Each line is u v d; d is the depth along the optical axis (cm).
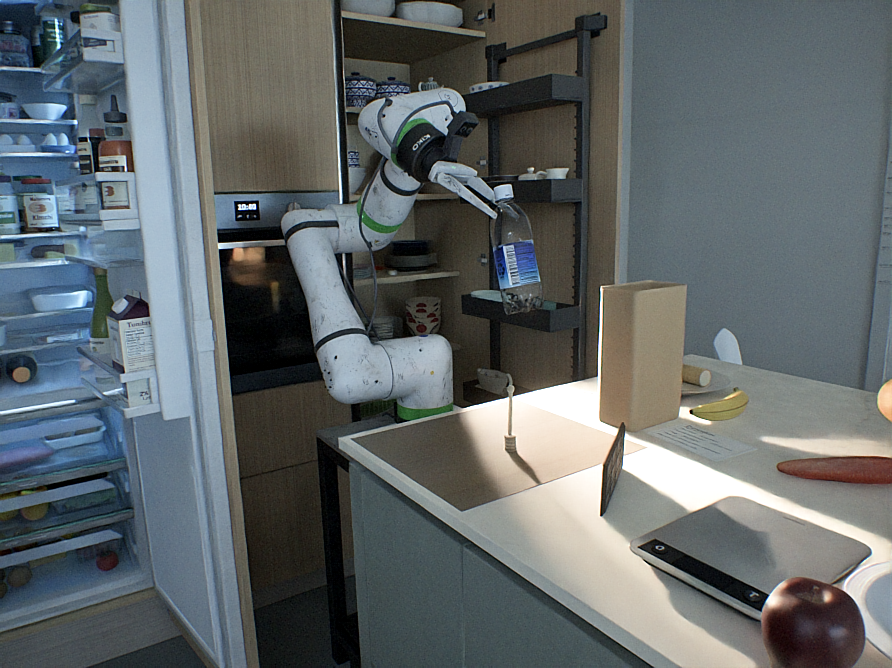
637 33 346.6
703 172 325.2
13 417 169.2
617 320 112.0
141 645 195.1
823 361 287.1
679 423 116.9
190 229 126.1
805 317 291.5
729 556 69.4
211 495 137.4
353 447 109.3
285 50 187.0
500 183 203.9
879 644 53.1
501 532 80.1
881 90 252.7
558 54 200.3
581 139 190.4
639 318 108.5
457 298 264.3
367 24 207.4
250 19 180.1
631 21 347.0
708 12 310.4
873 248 263.5
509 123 223.2
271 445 203.8
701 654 57.3
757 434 110.3
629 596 66.3
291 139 192.2
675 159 337.9
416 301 276.1
